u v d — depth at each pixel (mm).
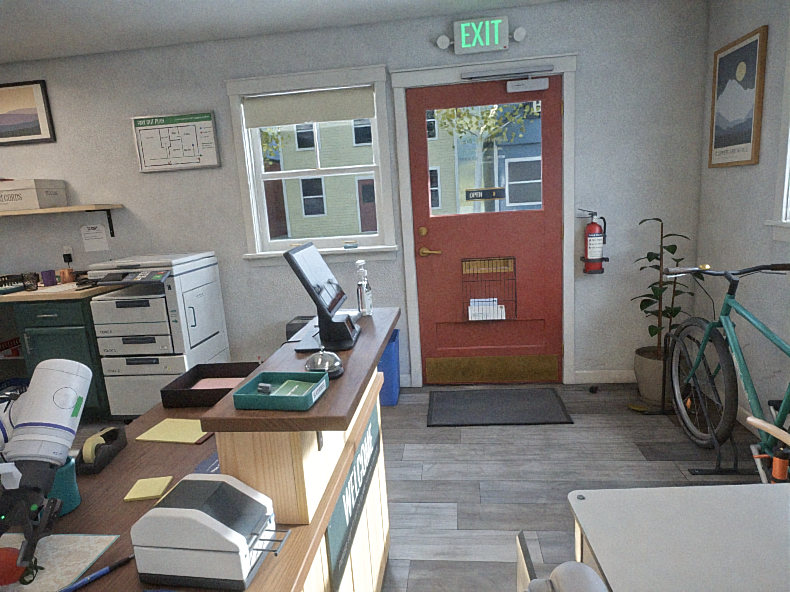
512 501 2215
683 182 3153
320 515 982
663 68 3038
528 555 705
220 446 945
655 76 3051
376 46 3197
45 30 2937
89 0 2570
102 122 3500
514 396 3321
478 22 3059
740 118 2639
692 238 3214
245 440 936
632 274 3300
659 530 695
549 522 2060
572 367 3449
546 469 2448
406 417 3126
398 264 3464
